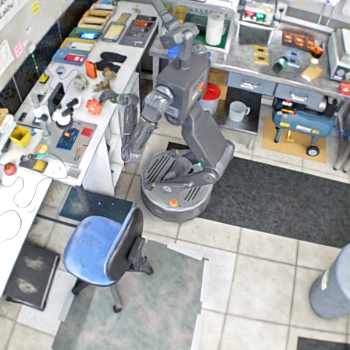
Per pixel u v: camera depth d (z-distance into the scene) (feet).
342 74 7.573
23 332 7.030
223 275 8.055
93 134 6.565
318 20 8.327
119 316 7.414
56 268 7.867
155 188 8.272
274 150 10.129
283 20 8.632
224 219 8.837
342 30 7.812
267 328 7.395
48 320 7.238
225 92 9.918
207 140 6.691
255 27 8.800
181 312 7.539
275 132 10.510
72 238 6.787
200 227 8.703
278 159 9.962
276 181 9.533
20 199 5.737
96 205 8.874
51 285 7.642
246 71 7.797
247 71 7.790
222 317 7.513
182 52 5.479
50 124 6.607
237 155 9.960
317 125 9.281
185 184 7.391
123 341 7.117
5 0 5.365
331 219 8.962
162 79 5.595
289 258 8.340
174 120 6.290
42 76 7.283
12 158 6.184
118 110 7.728
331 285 6.585
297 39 8.519
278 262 8.278
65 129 5.941
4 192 5.790
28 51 6.629
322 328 7.392
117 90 7.229
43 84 7.267
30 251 7.676
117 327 7.277
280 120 9.435
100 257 6.612
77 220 8.617
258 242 8.546
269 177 9.596
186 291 7.809
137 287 7.802
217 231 8.664
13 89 6.485
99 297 7.619
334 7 7.885
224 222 8.800
